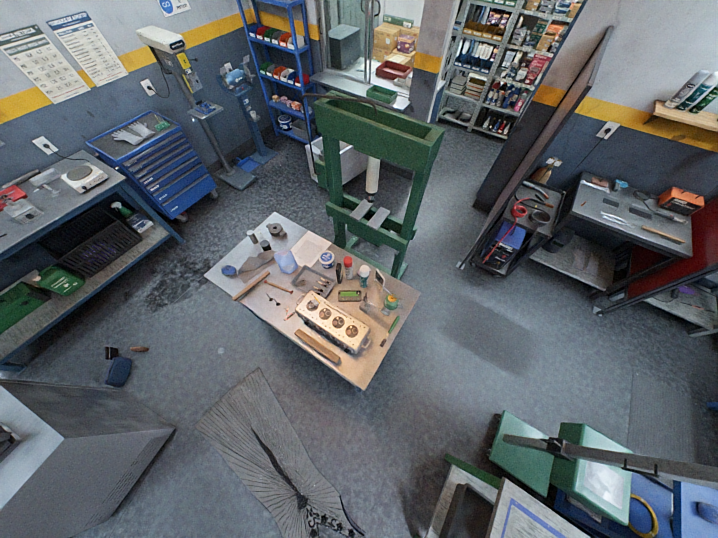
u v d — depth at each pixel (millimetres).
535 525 1045
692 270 1778
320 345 1351
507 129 3722
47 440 1192
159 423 1856
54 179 2054
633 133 1913
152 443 1761
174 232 2705
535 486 1684
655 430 1963
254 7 2788
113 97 2291
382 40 4594
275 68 3109
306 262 1695
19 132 1949
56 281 2148
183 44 2138
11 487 1104
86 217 2540
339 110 1303
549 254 2574
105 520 1641
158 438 1798
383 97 2597
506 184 2714
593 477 1197
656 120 1800
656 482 1440
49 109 2017
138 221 2584
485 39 3120
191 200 2885
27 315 2183
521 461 1752
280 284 1611
